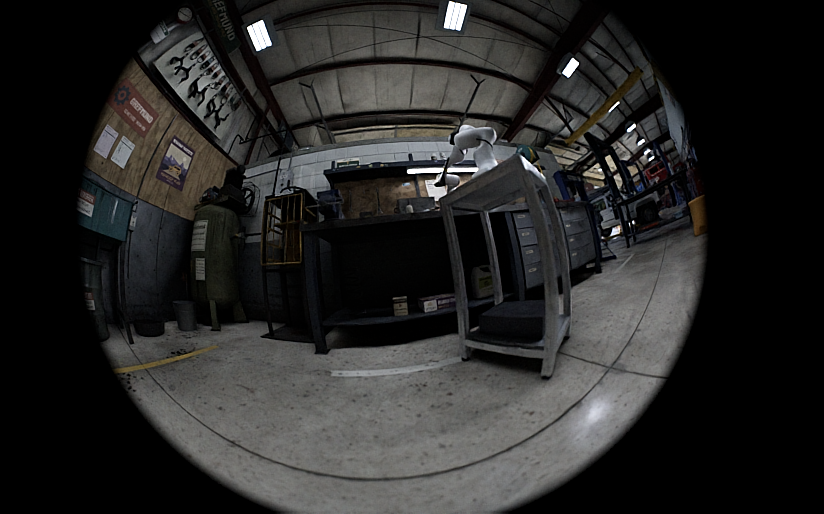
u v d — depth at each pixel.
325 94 3.413
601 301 0.589
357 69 2.974
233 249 1.443
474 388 0.442
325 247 1.837
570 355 0.360
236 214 1.559
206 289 1.031
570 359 0.337
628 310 0.298
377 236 1.726
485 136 0.805
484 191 0.818
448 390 0.472
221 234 1.296
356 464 0.142
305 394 0.459
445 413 0.341
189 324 0.718
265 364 0.646
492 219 1.588
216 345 0.674
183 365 0.277
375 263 1.815
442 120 4.809
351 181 2.005
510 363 0.526
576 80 2.135
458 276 0.774
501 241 1.376
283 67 2.402
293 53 2.126
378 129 4.581
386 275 1.786
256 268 1.733
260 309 1.615
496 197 0.916
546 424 0.128
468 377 0.529
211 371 0.375
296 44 1.924
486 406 0.320
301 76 2.712
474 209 0.980
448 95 3.832
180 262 1.043
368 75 3.157
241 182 1.679
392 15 1.688
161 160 0.703
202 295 0.986
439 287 1.769
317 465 0.114
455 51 2.541
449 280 1.790
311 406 0.386
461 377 0.543
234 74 1.494
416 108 4.337
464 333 0.704
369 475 0.105
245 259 1.752
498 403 0.313
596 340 0.325
